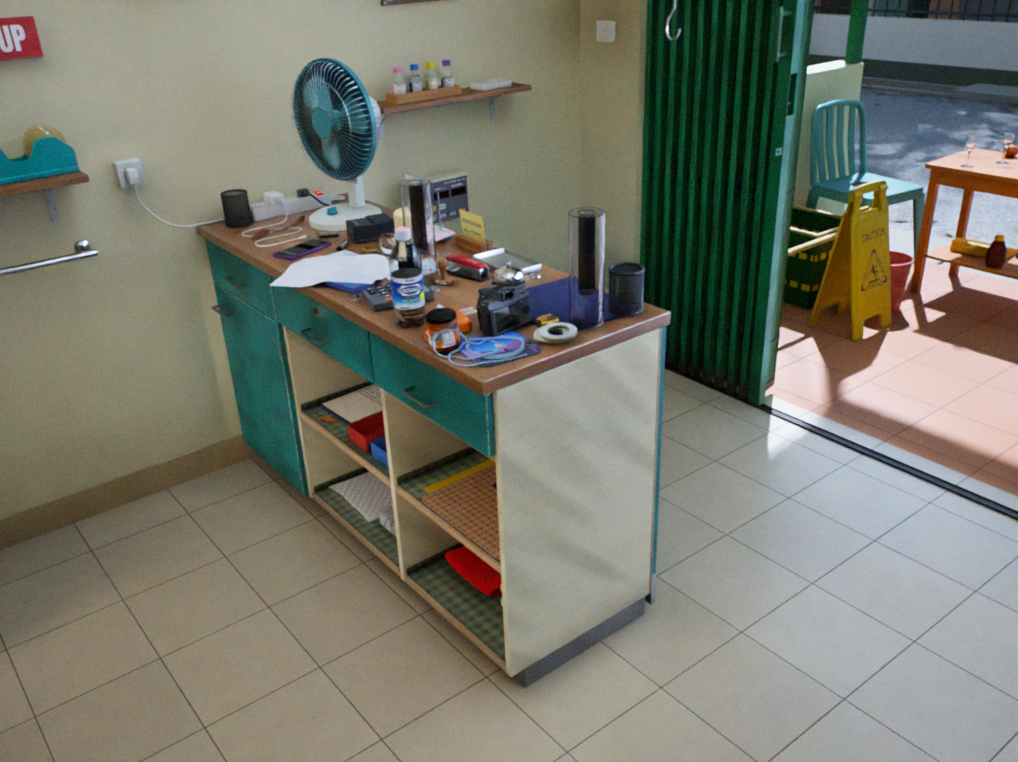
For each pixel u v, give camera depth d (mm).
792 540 2716
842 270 4079
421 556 2503
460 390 1901
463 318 2020
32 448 2785
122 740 2132
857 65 4733
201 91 2745
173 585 2634
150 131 2693
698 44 3165
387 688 2245
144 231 2777
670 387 3632
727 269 3366
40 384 2737
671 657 2303
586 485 2100
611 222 3734
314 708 2196
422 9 3104
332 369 2768
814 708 2140
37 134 2415
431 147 3306
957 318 4138
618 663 2291
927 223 4267
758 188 3148
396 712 2175
